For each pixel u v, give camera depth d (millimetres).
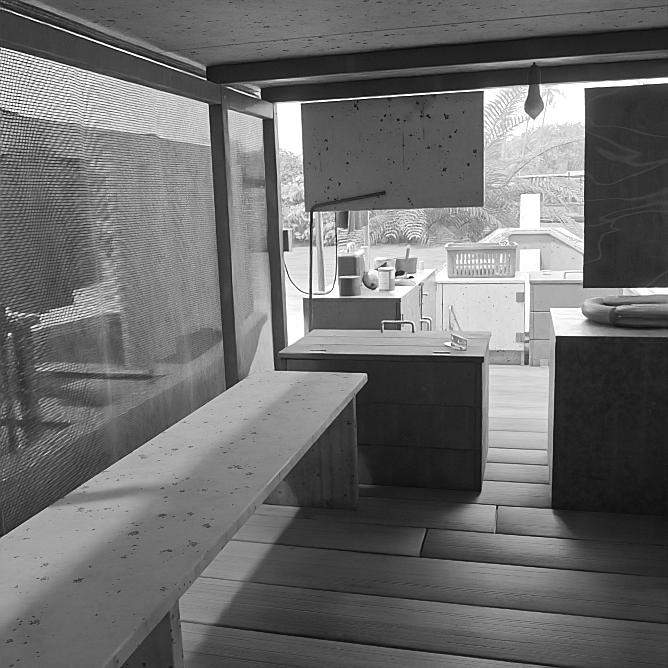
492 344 3811
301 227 22709
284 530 1988
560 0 1518
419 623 1526
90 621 882
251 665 1406
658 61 2219
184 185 2015
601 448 1991
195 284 2092
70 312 1506
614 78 2260
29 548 1080
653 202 2368
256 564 1806
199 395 2137
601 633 1463
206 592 1680
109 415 1646
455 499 2151
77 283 1523
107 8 1457
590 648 1416
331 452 2077
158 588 955
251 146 2503
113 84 1666
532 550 1823
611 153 2374
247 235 2491
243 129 2429
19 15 1342
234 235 2228
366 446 2261
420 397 2188
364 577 1725
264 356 2650
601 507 2021
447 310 3839
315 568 1776
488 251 3816
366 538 1923
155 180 1857
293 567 1785
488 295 3770
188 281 2057
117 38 1675
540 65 2288
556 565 1744
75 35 1432
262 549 1884
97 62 1507
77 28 1519
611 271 2442
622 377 1942
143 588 956
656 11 1629
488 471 2360
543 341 3740
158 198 1873
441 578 1707
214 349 2212
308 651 1444
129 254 1744
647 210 2378
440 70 2327
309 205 2635
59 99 1464
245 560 1828
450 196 2503
